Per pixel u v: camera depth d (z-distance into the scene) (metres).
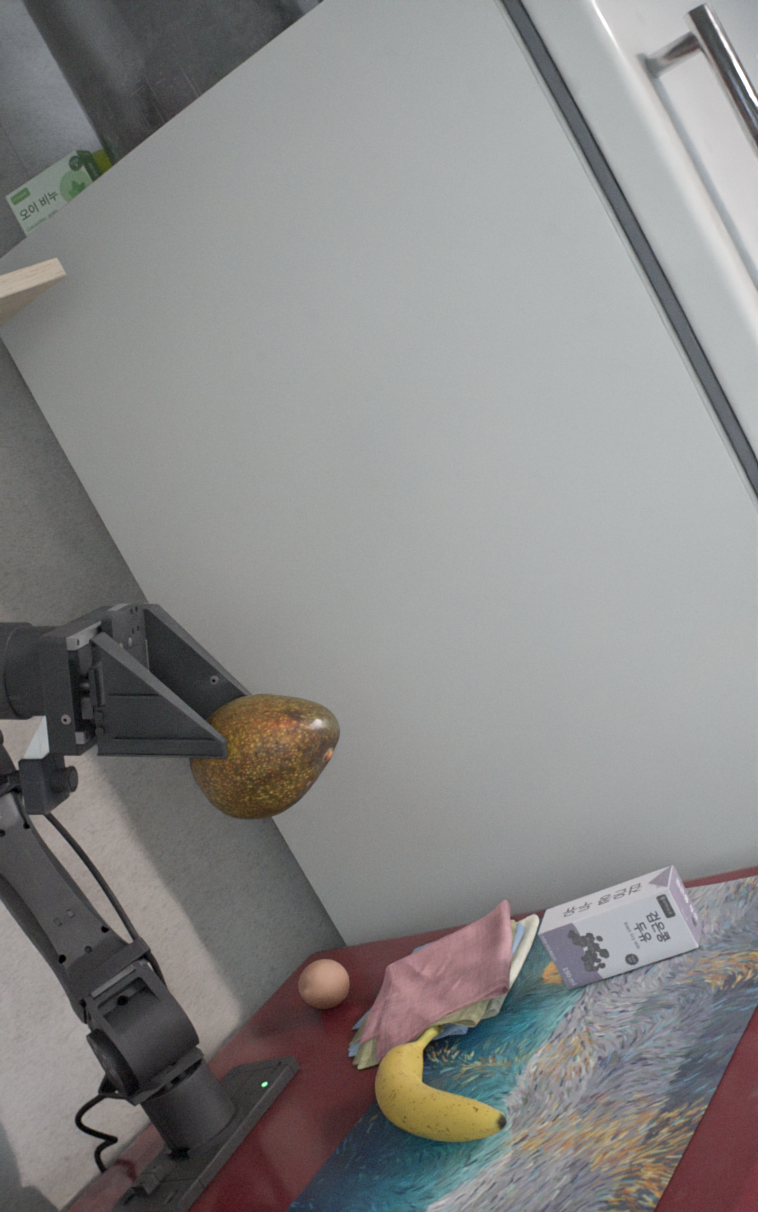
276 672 1.360
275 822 1.449
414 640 1.255
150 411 1.307
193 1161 1.021
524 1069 0.929
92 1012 1.003
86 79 1.270
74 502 1.447
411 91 1.040
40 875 1.063
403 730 1.305
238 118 1.128
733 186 1.030
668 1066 0.842
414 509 1.197
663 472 1.062
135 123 1.252
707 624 1.095
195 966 1.379
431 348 1.124
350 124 1.078
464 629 1.221
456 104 1.026
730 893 1.019
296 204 1.134
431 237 1.083
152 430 1.316
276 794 0.807
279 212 1.145
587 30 0.953
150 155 1.188
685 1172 0.735
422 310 1.114
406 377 1.147
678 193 0.969
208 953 1.397
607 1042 0.909
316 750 0.805
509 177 1.029
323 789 1.392
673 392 1.032
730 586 1.072
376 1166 0.906
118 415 1.331
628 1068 0.864
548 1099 0.877
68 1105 1.223
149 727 0.805
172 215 1.202
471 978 1.060
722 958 0.934
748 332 0.985
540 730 1.223
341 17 1.044
